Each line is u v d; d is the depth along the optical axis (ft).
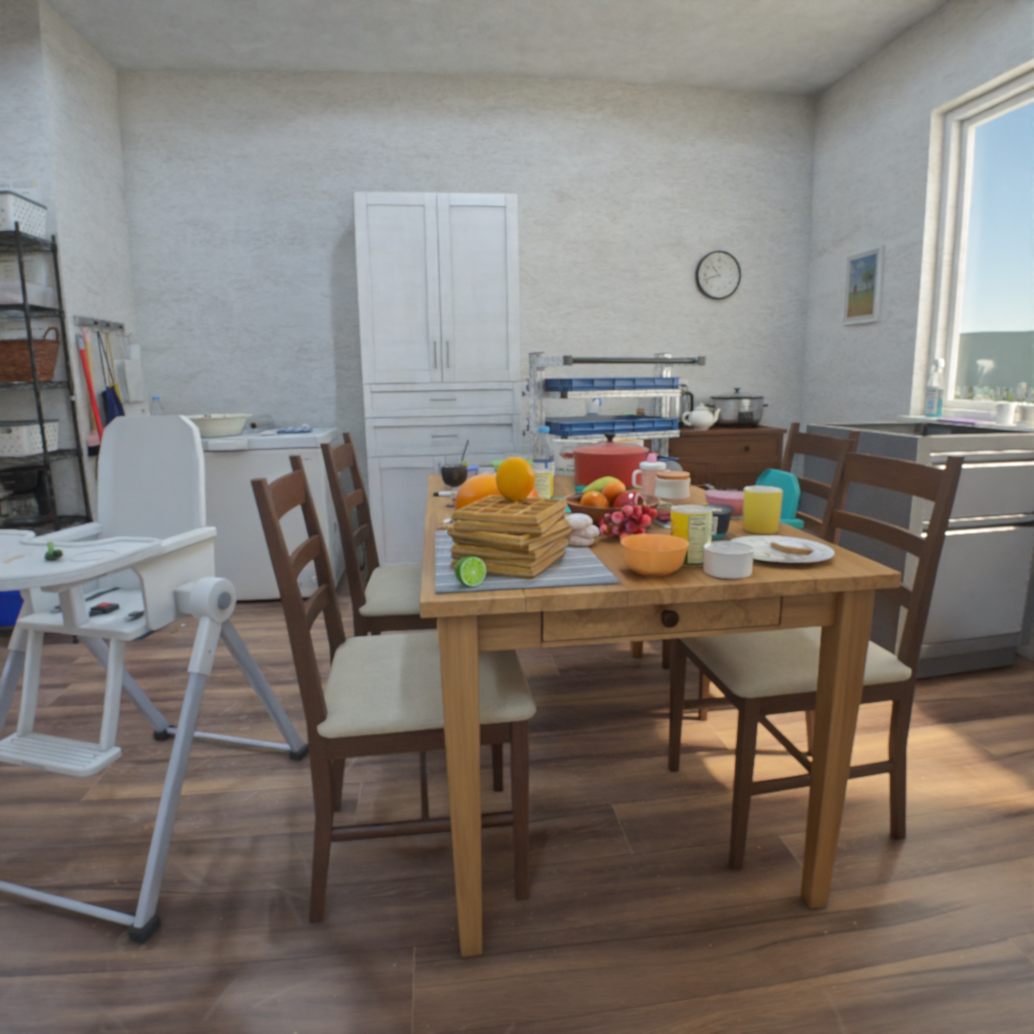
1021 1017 3.412
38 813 5.323
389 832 4.228
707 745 6.353
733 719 6.829
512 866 4.786
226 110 10.801
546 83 11.399
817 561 3.972
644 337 12.539
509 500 4.082
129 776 5.888
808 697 4.515
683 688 5.758
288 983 3.797
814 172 12.307
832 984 3.720
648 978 3.820
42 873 4.636
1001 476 7.008
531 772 5.969
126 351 10.527
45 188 8.637
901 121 9.856
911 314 9.961
